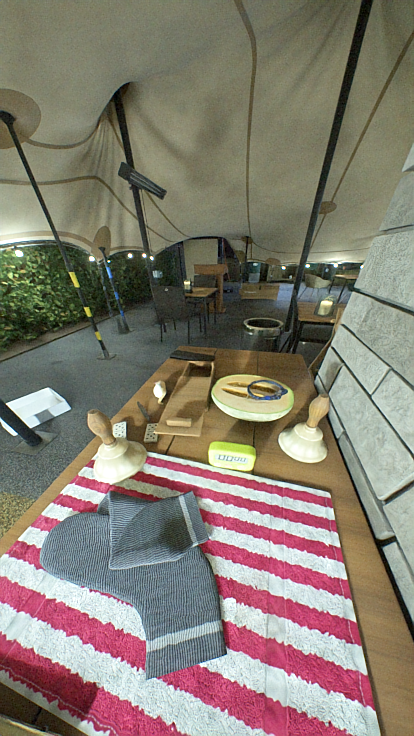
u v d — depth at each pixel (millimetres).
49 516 276
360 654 179
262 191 3230
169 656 177
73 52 1126
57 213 2172
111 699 162
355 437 339
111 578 220
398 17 1480
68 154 1798
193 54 1520
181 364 668
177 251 7802
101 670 173
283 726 152
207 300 3485
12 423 1134
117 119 2143
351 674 170
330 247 5043
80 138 1778
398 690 165
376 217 3799
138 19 1102
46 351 2569
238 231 4817
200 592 210
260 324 1989
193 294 2680
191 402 433
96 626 194
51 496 302
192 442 388
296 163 2710
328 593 211
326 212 3726
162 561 227
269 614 199
